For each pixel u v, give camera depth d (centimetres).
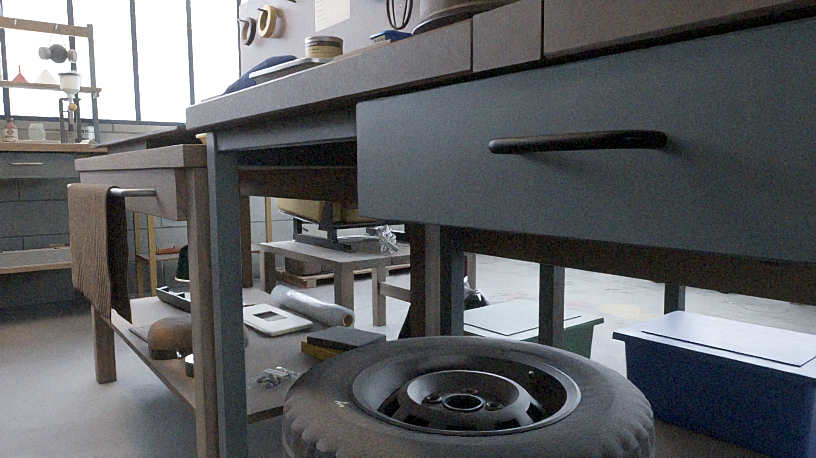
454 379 101.5
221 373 100.2
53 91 335.0
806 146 26.0
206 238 105.3
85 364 228.8
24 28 318.3
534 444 71.0
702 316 138.8
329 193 174.5
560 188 37.0
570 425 76.5
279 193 202.7
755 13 27.0
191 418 177.7
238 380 101.2
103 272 136.6
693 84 29.8
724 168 28.9
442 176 46.1
